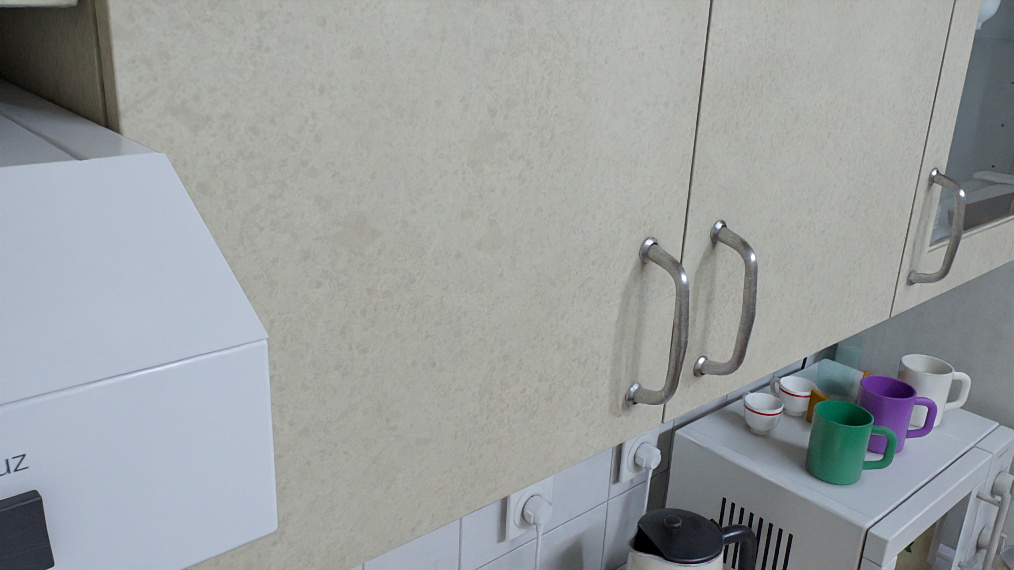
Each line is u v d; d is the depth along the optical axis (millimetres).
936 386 1325
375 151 475
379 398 527
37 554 250
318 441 505
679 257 699
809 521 1157
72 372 253
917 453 1277
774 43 704
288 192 446
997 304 1387
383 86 466
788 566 1198
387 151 480
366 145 470
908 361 1391
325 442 509
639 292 676
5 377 244
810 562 1168
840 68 786
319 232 465
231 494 297
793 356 886
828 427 1164
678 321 651
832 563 1142
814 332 903
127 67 376
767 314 824
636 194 639
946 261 996
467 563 1148
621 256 648
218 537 299
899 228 973
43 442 249
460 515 608
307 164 449
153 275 289
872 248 940
